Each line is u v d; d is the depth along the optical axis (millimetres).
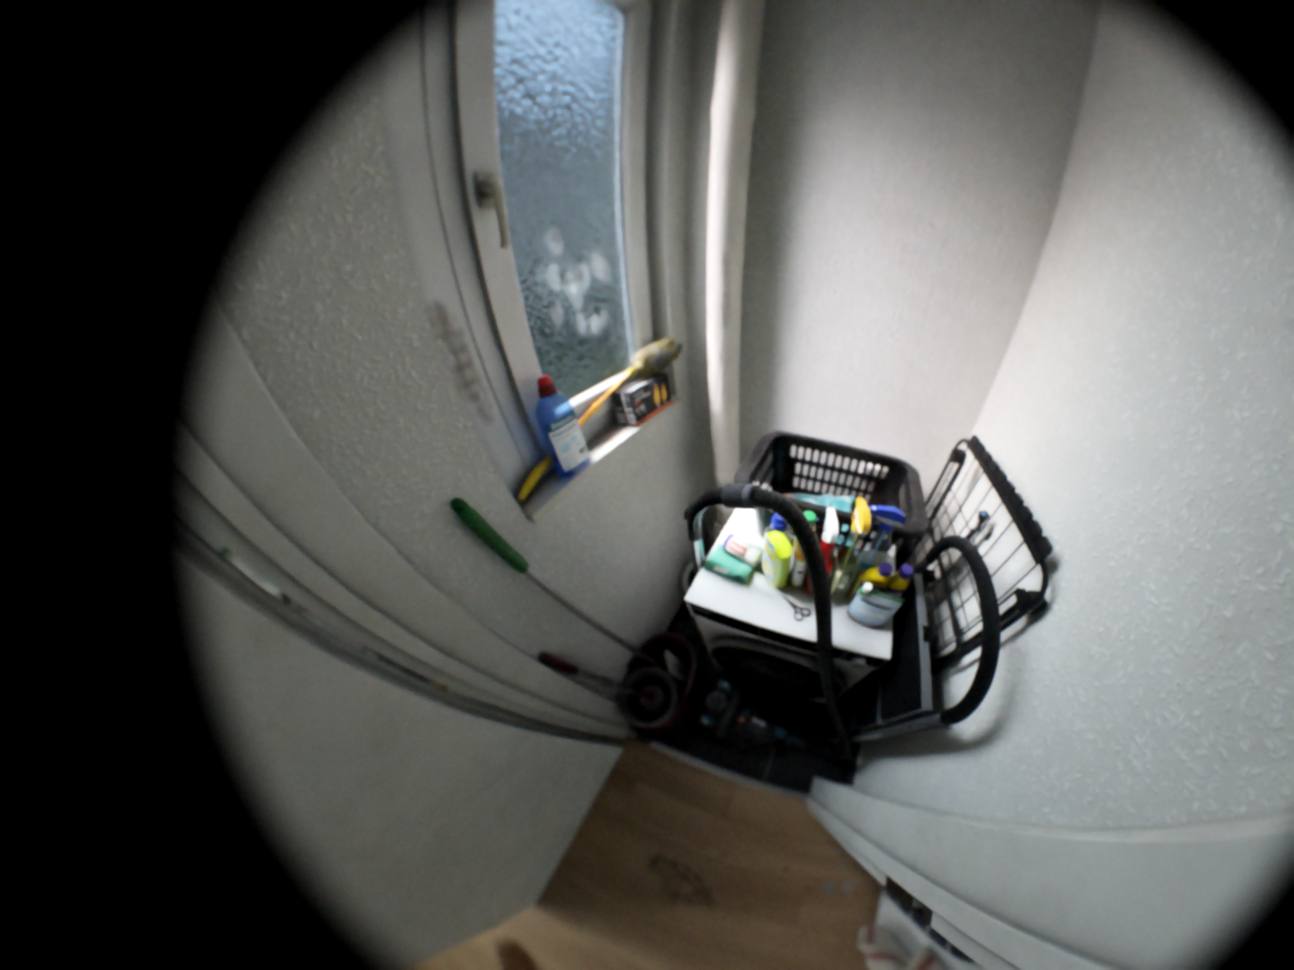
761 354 932
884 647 698
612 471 784
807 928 498
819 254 669
